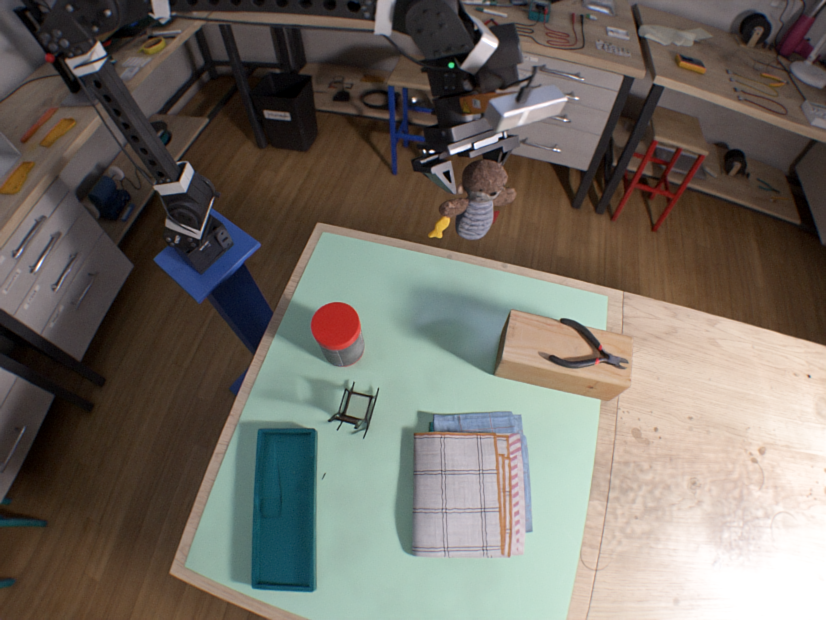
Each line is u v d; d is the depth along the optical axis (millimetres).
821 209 1695
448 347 745
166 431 1497
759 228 1999
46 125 1220
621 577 554
